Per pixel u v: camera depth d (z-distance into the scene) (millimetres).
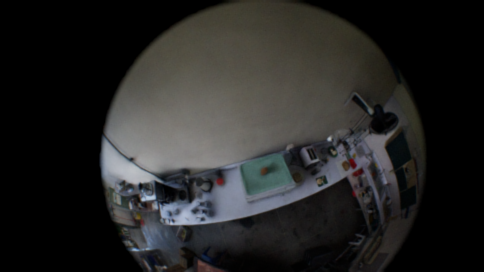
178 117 497
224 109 604
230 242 1728
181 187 1201
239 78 444
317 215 2002
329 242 1708
